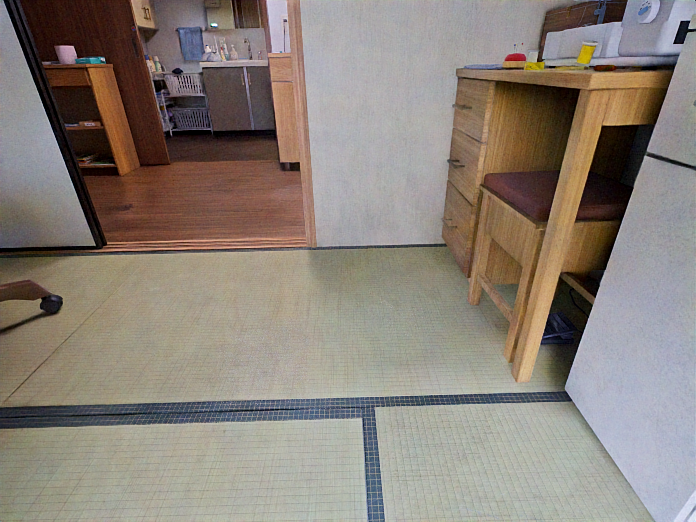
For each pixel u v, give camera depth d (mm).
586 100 632
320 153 1462
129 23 2641
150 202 2249
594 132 649
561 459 750
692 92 521
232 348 1066
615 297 682
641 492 633
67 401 907
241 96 4105
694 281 526
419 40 1289
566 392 901
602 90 618
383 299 1272
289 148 2749
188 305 1264
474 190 1179
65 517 671
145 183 2625
